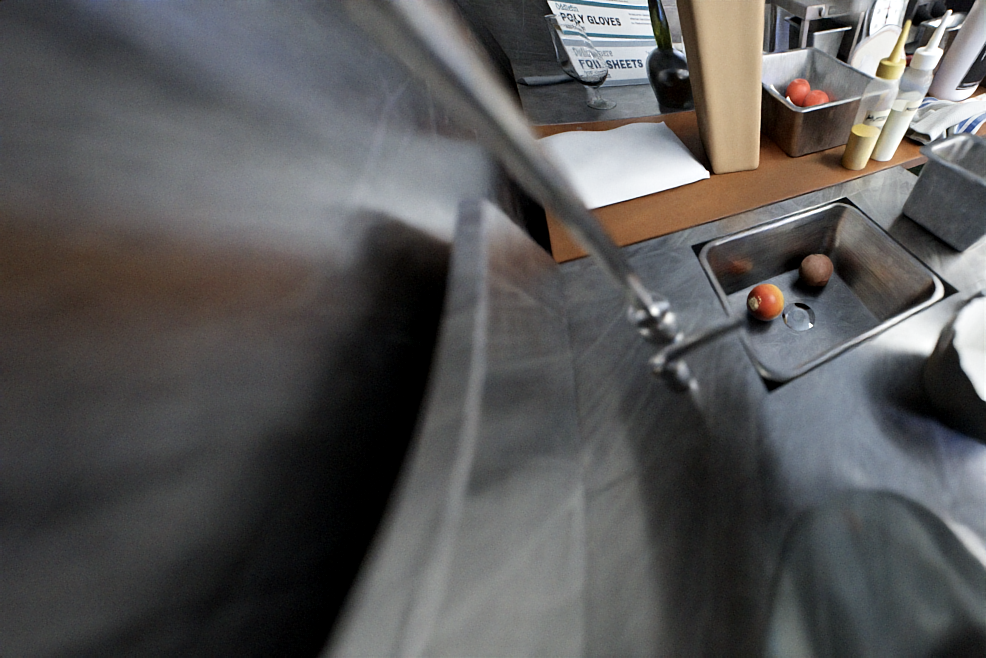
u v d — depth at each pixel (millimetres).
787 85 702
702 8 338
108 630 107
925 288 371
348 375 156
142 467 116
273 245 161
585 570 186
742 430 237
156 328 129
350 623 116
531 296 247
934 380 234
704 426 238
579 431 229
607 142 509
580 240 153
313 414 143
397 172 246
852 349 289
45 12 161
